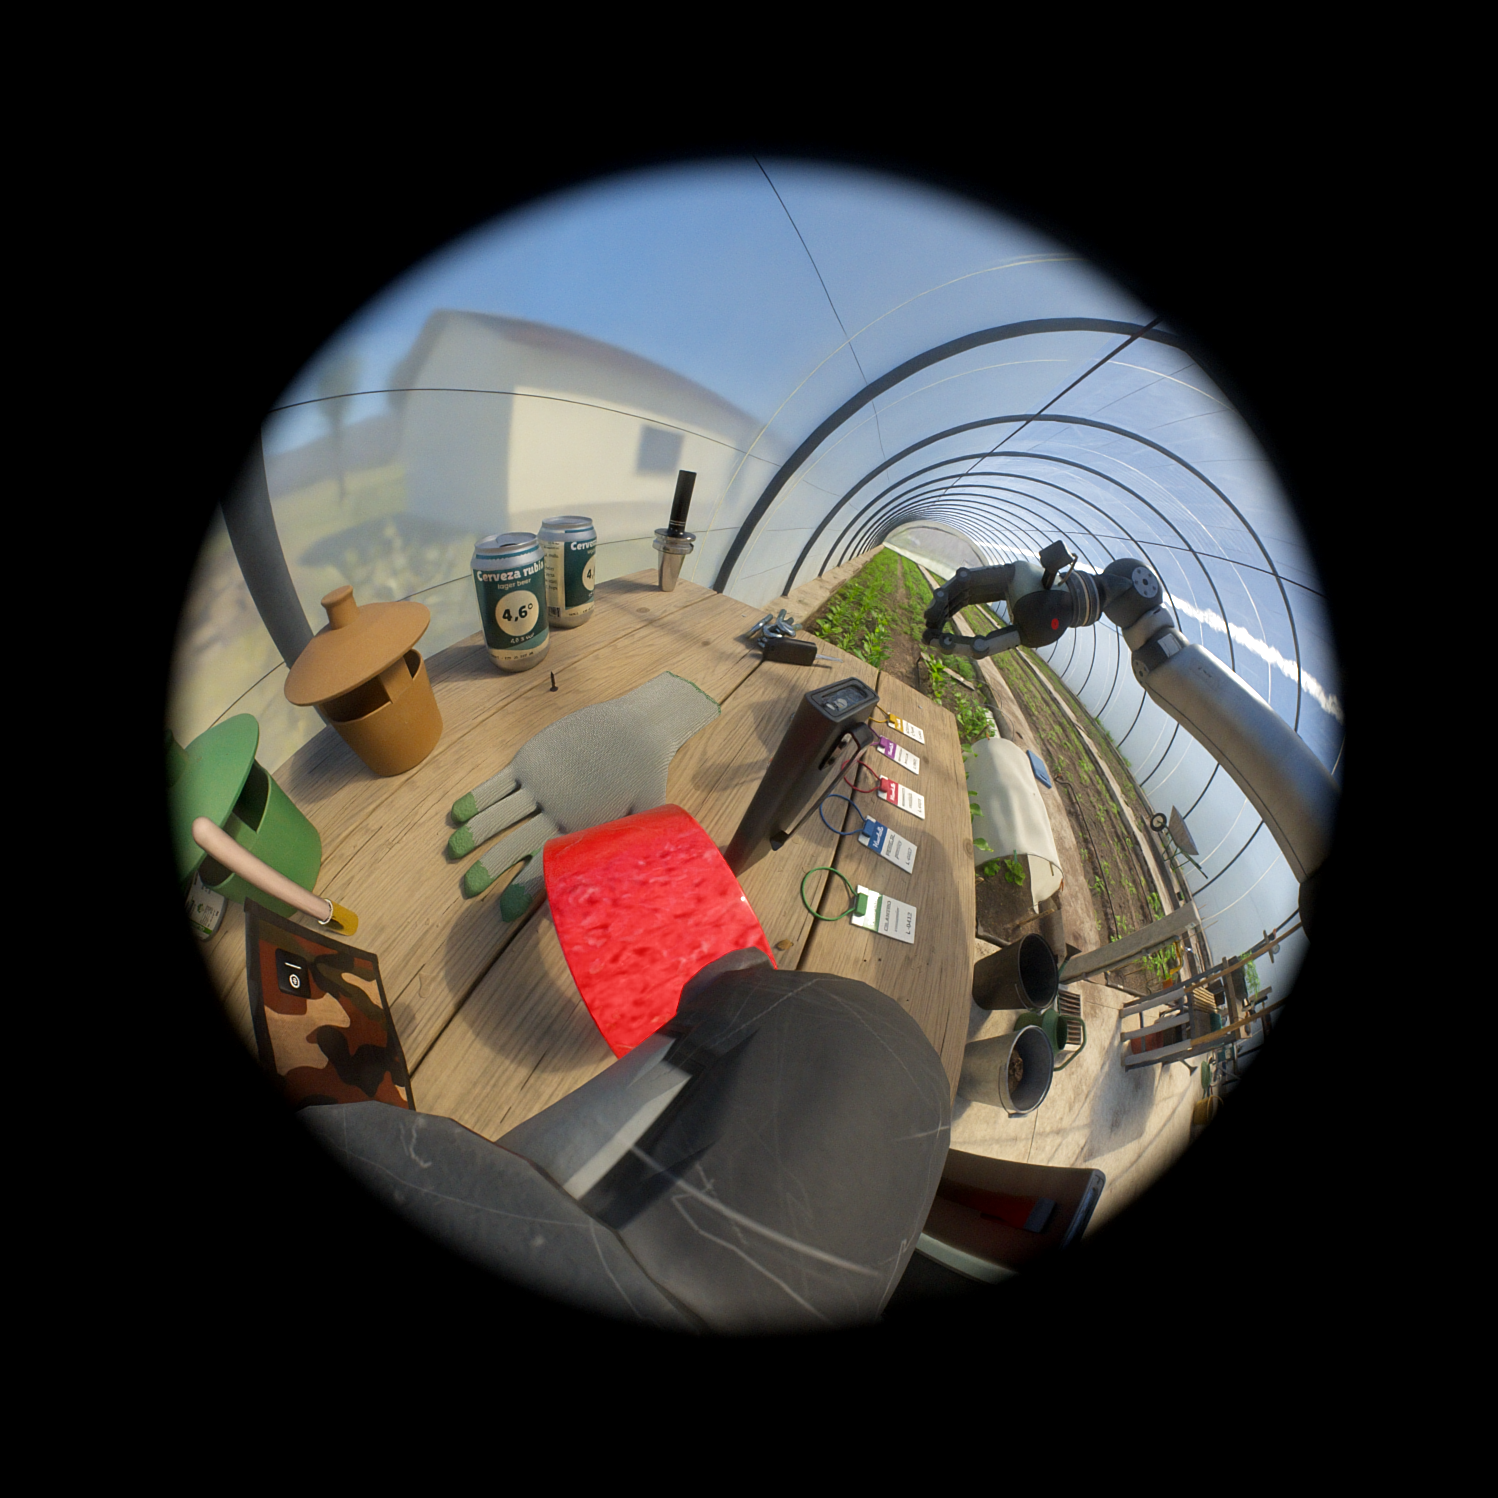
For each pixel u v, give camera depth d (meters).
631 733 0.214
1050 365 0.441
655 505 0.725
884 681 0.447
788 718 0.316
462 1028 0.081
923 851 0.247
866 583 5.530
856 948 0.176
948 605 0.282
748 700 0.317
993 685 3.505
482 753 0.188
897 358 0.558
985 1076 0.498
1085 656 7.271
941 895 0.219
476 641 0.262
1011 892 1.363
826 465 1.291
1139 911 1.578
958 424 1.379
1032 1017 0.708
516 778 0.171
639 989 0.062
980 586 0.260
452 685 0.216
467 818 0.146
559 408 0.287
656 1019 0.061
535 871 0.144
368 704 0.141
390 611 0.111
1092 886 1.627
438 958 0.097
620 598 0.400
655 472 0.610
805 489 1.427
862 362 0.549
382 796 0.133
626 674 0.292
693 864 0.088
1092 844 1.926
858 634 3.171
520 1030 0.094
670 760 0.226
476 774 0.176
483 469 0.279
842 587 4.626
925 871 0.232
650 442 0.507
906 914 0.199
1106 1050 0.593
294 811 0.068
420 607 0.135
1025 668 6.482
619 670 0.293
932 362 0.550
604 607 0.372
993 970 0.798
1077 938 1.094
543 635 0.248
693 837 0.096
